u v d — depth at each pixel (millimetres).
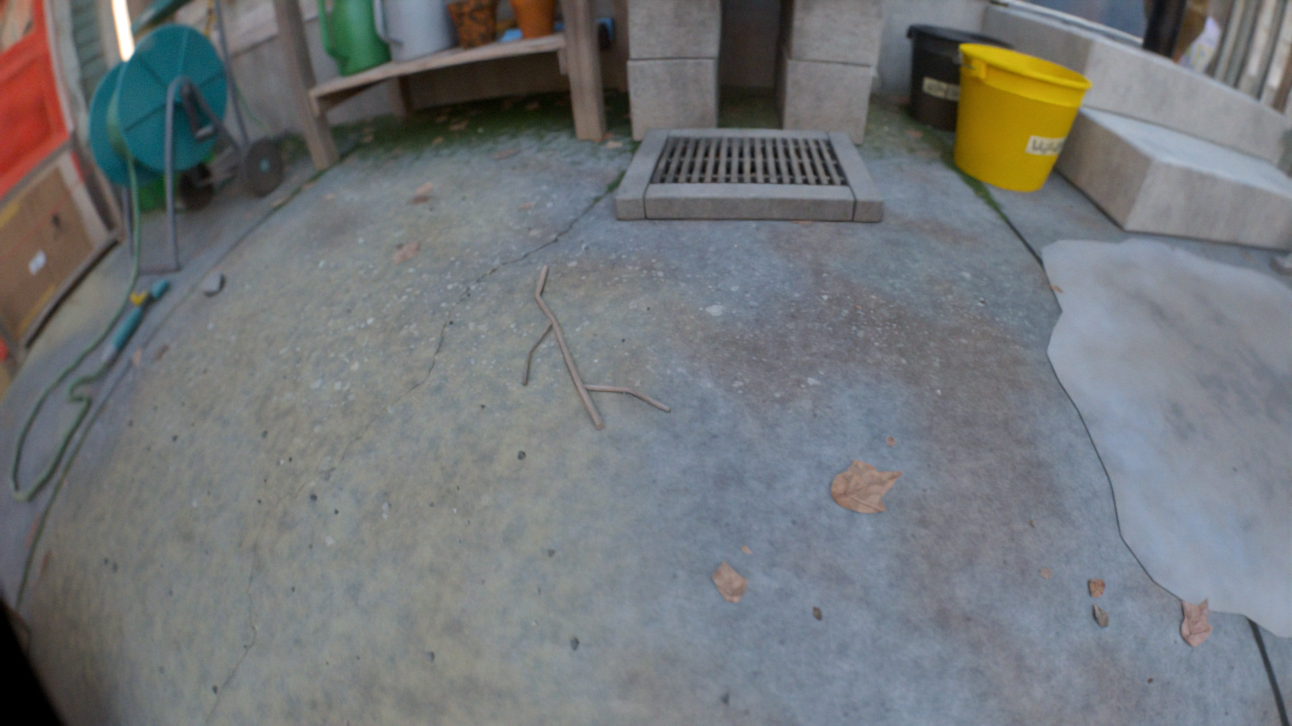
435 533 326
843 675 275
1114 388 497
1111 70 891
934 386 502
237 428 347
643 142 903
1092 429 450
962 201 871
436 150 1024
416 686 220
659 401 470
